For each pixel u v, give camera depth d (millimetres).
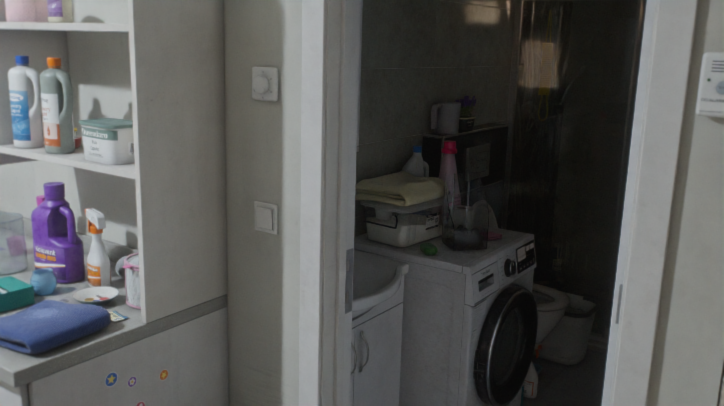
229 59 1930
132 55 1705
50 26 1921
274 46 1834
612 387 1472
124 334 1799
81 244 2140
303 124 1803
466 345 2649
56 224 2121
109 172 1882
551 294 3595
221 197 2007
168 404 1959
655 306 1382
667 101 1308
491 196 3835
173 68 1800
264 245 1973
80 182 2413
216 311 2059
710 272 1330
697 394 1380
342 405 2009
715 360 1351
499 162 3855
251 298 2037
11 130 2212
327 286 1884
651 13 1433
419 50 3215
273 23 1823
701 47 1275
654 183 1345
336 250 1891
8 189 2681
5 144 2203
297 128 1836
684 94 1290
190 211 1919
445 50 3411
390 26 2995
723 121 1275
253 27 1863
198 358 2027
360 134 2932
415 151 3130
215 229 2006
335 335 1943
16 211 2675
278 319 1990
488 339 2688
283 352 2000
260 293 2013
